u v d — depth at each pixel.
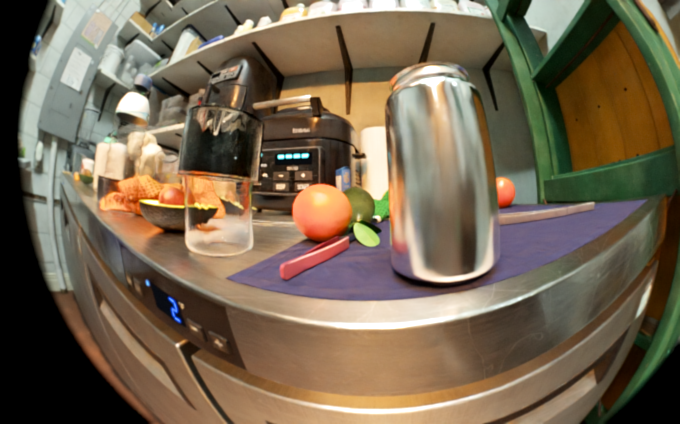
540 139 0.416
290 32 0.731
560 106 0.416
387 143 0.117
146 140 0.332
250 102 0.724
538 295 0.054
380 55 0.949
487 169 0.090
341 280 0.099
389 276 0.105
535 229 0.147
